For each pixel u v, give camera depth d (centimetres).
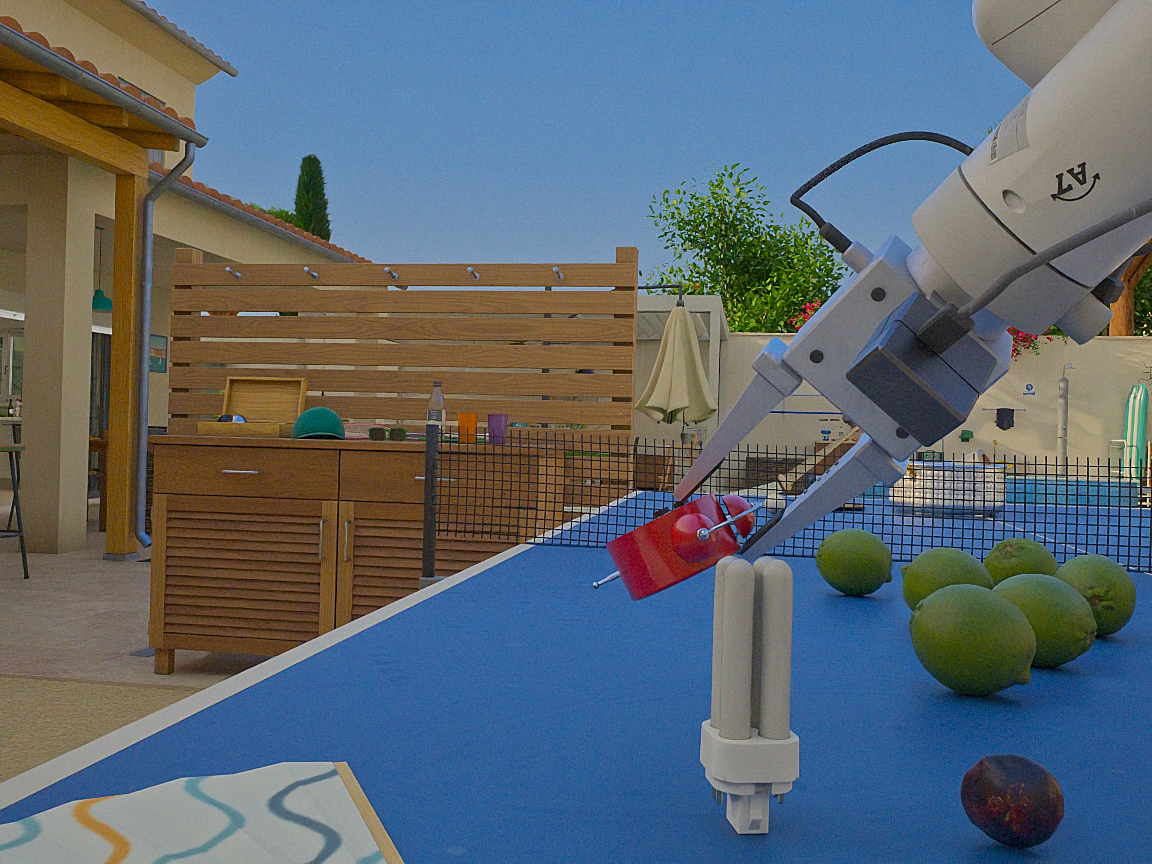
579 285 396.6
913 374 37.8
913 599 83.5
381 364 409.8
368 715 54.1
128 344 674.7
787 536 53.3
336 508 359.7
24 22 1040.5
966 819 41.4
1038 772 37.8
